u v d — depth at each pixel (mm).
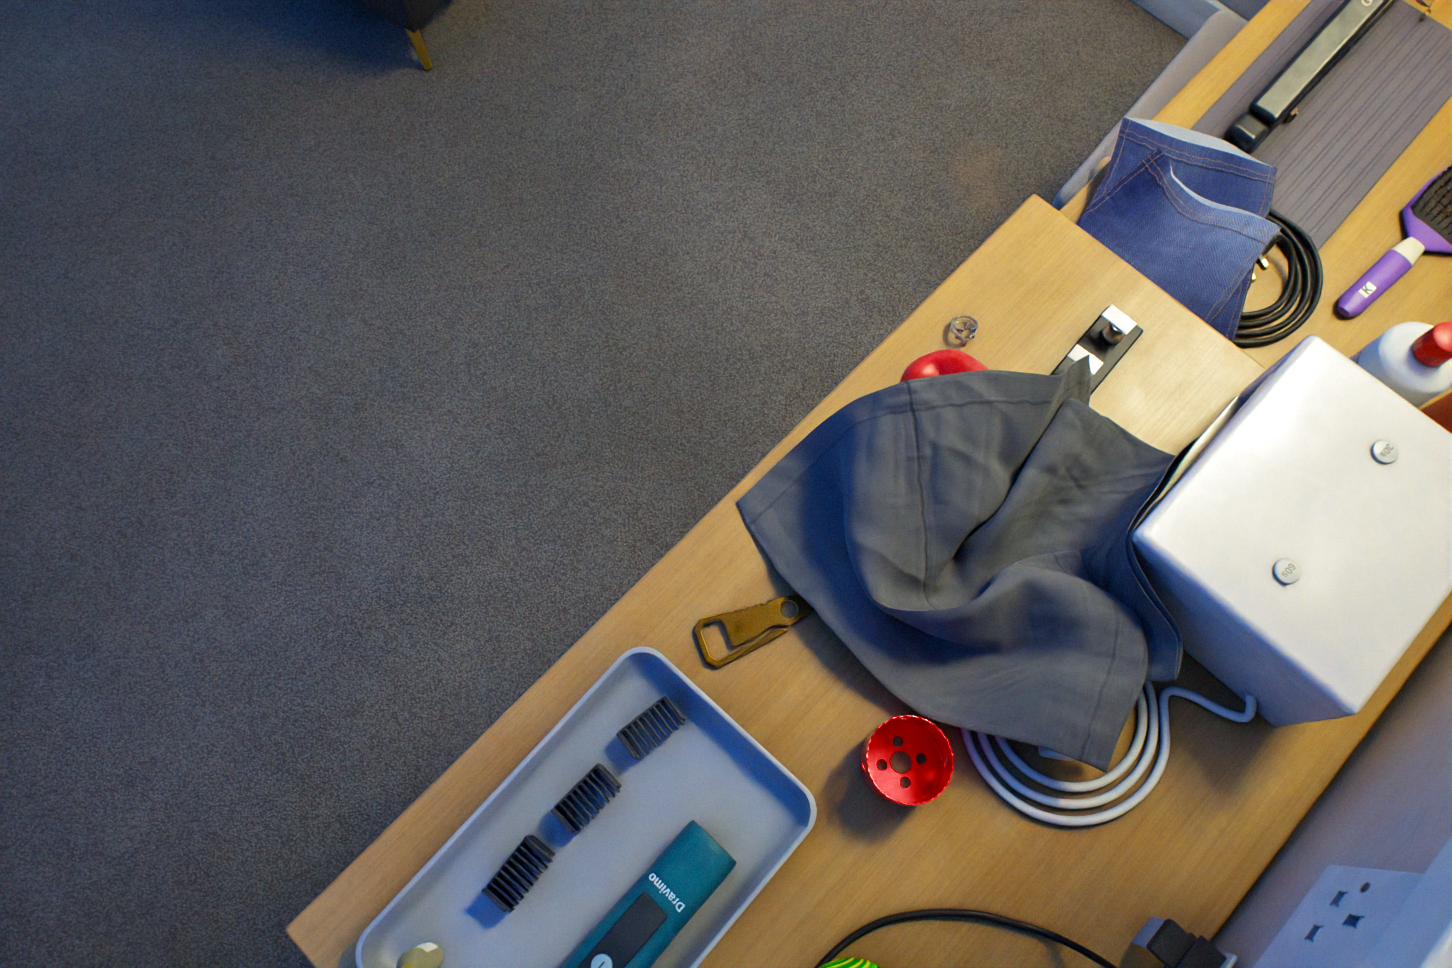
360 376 1716
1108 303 766
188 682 1556
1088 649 637
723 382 1707
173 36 1945
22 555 1622
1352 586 599
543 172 1842
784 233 1797
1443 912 221
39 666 1565
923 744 659
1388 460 621
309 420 1691
